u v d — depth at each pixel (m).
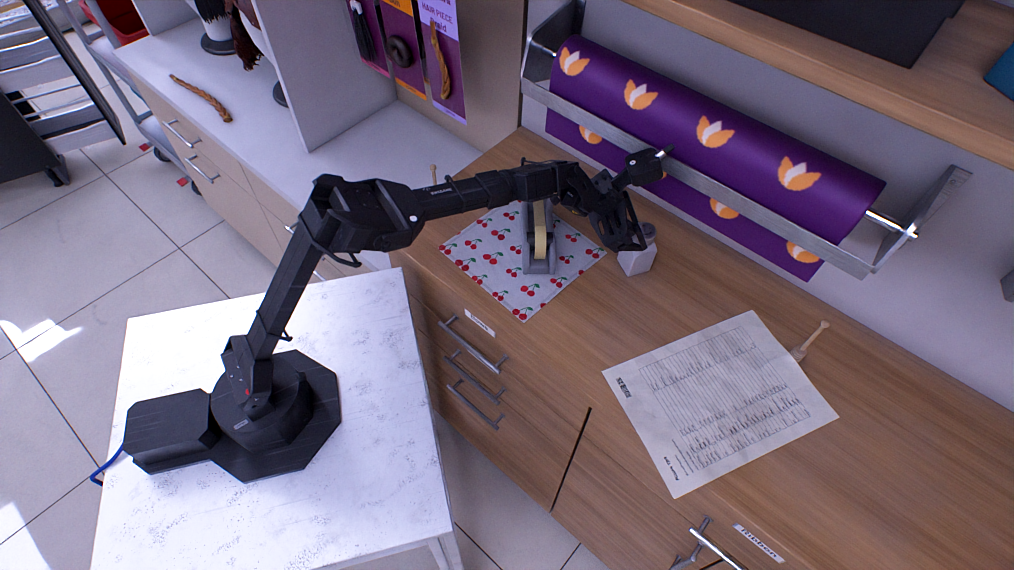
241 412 0.778
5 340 1.885
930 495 0.769
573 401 0.923
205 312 0.968
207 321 0.957
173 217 2.223
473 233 1.028
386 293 0.999
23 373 1.816
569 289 0.960
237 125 1.421
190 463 0.807
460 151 1.381
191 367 0.906
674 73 0.879
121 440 0.834
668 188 0.873
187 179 2.192
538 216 0.965
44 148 2.164
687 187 0.845
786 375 0.871
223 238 2.165
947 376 0.877
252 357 0.714
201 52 1.605
